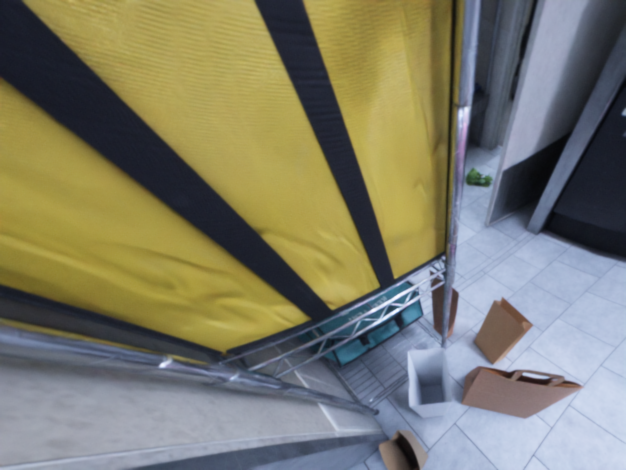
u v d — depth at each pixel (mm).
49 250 151
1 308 191
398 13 179
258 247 176
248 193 164
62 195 143
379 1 171
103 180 143
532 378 462
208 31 139
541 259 1116
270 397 276
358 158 188
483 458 588
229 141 152
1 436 138
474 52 189
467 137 217
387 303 287
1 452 134
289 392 272
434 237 300
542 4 822
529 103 950
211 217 158
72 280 160
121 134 136
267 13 145
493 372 449
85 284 162
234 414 215
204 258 171
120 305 173
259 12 144
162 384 199
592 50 1008
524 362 772
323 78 162
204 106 144
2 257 150
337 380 600
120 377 186
